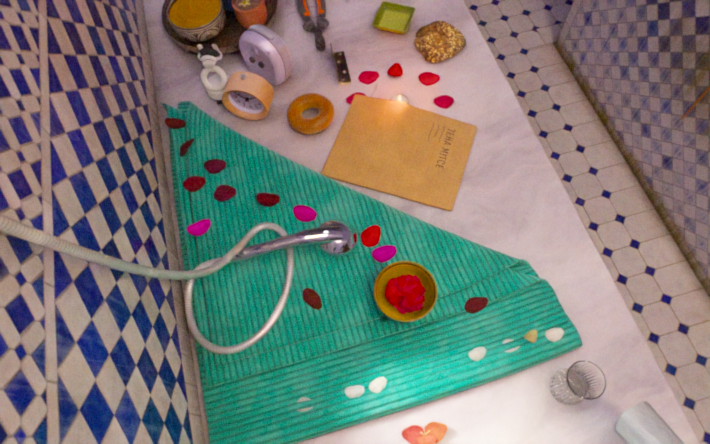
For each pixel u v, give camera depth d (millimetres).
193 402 833
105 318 608
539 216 980
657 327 1658
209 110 1124
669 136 1673
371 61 1165
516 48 2197
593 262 935
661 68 1625
